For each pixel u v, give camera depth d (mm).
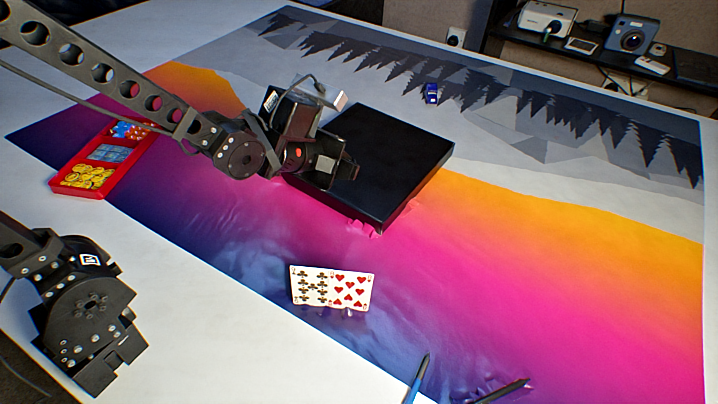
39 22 298
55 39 311
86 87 1034
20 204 738
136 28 1301
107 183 759
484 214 771
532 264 691
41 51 308
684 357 583
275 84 1085
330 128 889
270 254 681
